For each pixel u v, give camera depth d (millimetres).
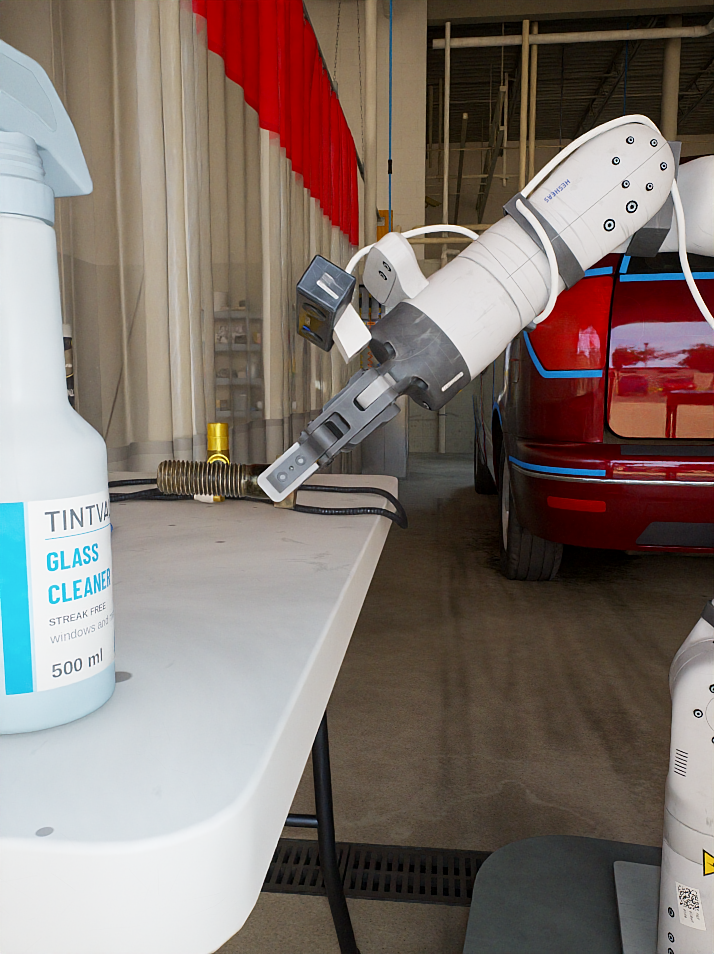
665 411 2495
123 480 1027
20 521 284
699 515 2497
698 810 678
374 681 2280
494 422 3705
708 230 548
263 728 301
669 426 2499
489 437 4235
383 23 9566
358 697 2163
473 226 9642
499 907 851
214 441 1093
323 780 1066
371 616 2923
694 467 2473
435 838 1490
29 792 254
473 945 793
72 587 298
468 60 12175
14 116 288
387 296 557
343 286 477
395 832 1510
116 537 680
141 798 250
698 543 2555
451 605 3069
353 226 6278
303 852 1446
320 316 500
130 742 289
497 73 12716
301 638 408
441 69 12522
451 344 507
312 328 549
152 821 237
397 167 9751
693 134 15743
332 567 568
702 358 2456
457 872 1429
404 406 7031
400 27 9550
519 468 2867
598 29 11105
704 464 2467
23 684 290
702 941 687
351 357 535
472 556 3950
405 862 1417
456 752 1839
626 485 2521
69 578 296
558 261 515
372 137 7002
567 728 1968
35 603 289
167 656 381
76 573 299
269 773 281
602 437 2555
